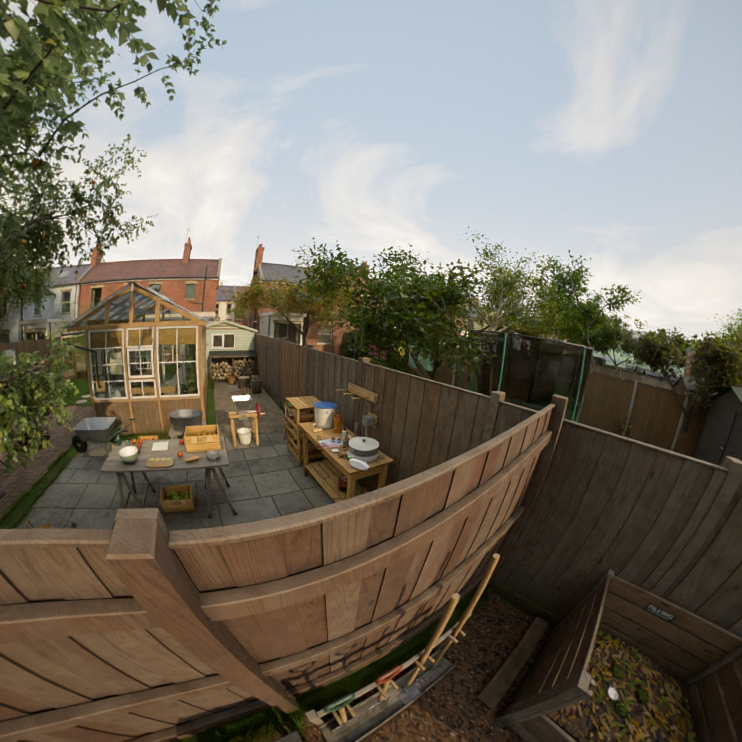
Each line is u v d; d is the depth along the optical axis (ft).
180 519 6.701
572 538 3.433
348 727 1.351
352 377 11.259
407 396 8.404
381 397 9.581
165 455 6.911
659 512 1.849
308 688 1.752
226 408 19.660
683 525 1.345
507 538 4.689
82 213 4.292
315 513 1.322
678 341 59.858
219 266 52.867
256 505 8.868
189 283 46.833
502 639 3.091
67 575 0.390
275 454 13.464
